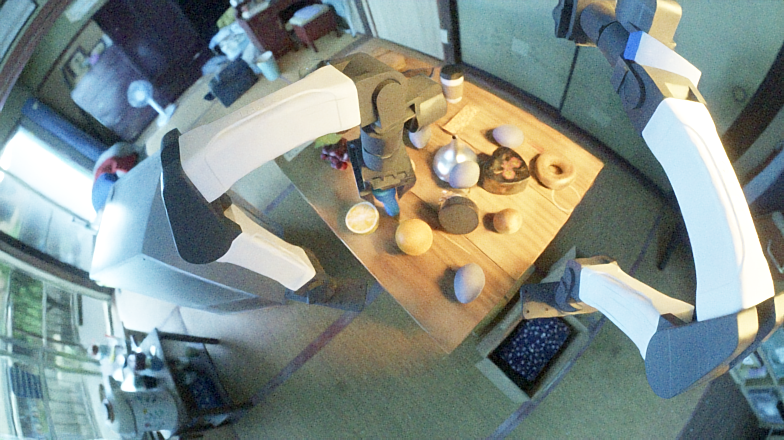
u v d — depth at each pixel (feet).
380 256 2.022
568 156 1.982
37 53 3.493
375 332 4.040
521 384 3.251
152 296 3.178
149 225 2.191
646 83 0.541
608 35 0.675
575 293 1.253
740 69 1.145
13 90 2.943
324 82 0.817
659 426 2.284
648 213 3.631
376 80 0.842
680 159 0.488
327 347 4.097
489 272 1.798
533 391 2.715
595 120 4.026
